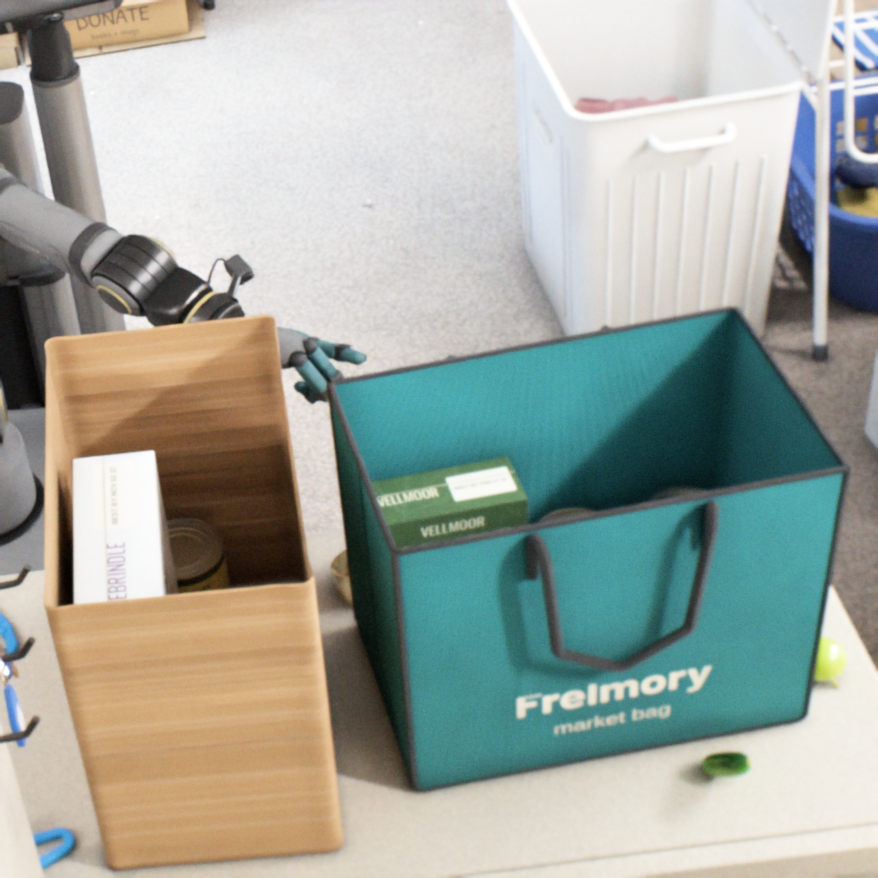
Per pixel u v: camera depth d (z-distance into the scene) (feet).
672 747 5.096
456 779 5.086
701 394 5.183
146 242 5.665
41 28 6.149
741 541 4.613
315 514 10.132
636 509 4.492
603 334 5.010
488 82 13.220
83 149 6.453
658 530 4.554
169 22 14.278
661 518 4.528
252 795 4.842
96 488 4.921
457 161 12.521
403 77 13.437
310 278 11.763
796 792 4.927
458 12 14.031
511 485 5.088
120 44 14.361
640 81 11.071
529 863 4.882
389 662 5.021
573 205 10.061
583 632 4.761
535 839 4.934
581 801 5.004
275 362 5.239
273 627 4.439
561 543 4.543
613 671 4.782
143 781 4.808
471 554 4.531
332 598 5.702
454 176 12.391
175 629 4.445
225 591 4.361
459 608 4.649
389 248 11.884
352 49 13.843
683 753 5.075
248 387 5.298
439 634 4.702
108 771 4.782
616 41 10.902
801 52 9.631
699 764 5.040
